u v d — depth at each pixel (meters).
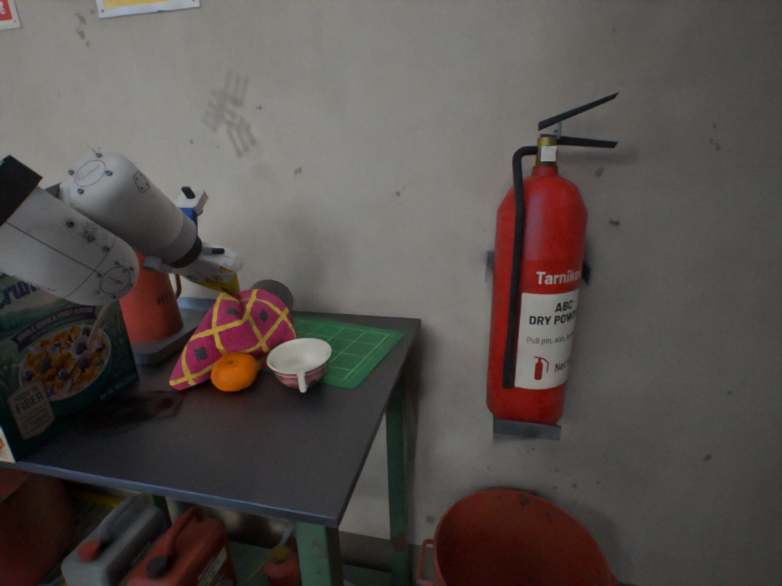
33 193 0.348
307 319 0.920
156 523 1.069
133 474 0.497
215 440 0.550
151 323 0.825
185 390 0.667
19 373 0.517
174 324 0.862
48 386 0.553
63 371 0.572
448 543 1.000
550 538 1.008
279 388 0.665
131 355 0.682
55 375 0.561
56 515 1.199
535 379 0.759
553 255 0.682
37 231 0.349
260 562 1.183
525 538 1.052
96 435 0.567
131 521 1.049
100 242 0.396
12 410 0.512
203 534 1.008
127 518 1.058
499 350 0.784
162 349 0.745
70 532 1.256
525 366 0.755
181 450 0.534
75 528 1.290
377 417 0.587
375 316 0.932
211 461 0.514
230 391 0.660
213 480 0.484
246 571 1.159
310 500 0.453
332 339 0.822
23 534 1.082
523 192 0.672
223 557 1.049
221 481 0.482
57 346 0.562
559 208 0.664
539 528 1.021
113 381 0.651
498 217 0.731
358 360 0.739
